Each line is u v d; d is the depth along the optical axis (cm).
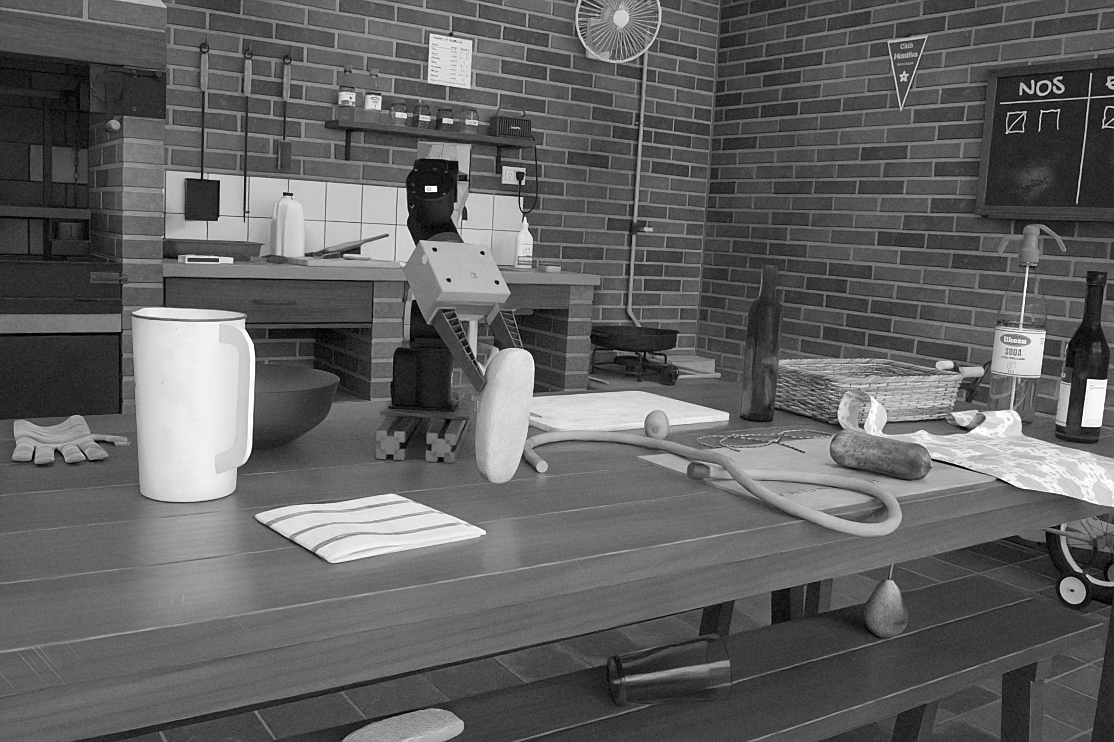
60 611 75.5
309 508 103.8
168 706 80.0
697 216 501.9
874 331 420.5
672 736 122.0
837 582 316.0
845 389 172.8
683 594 111.0
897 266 409.8
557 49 442.7
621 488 123.3
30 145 322.6
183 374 103.5
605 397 184.9
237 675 83.0
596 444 148.3
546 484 123.1
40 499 104.0
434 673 235.6
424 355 142.2
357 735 113.7
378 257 407.5
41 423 140.2
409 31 401.8
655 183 483.9
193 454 105.4
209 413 105.5
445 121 404.5
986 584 185.0
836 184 434.3
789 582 120.9
